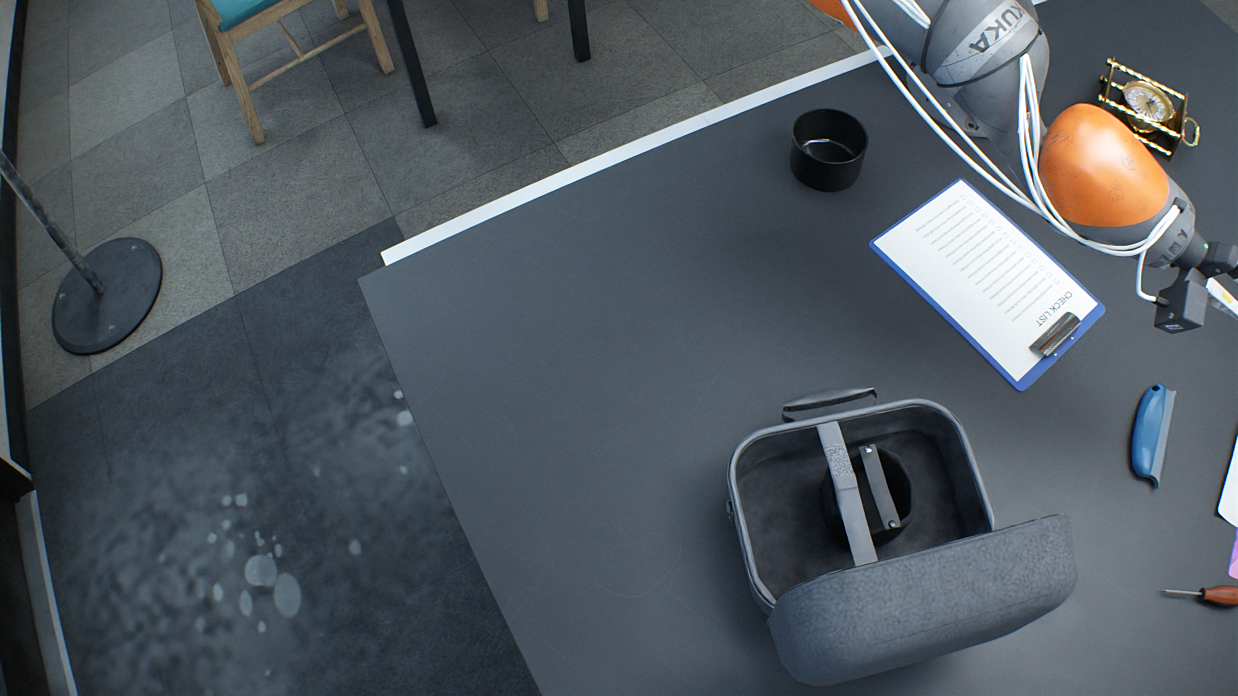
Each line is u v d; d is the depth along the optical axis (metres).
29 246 2.431
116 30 3.040
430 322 1.236
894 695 0.927
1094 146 0.810
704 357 1.181
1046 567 0.696
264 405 2.063
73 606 1.786
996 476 1.061
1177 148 1.349
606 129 2.477
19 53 3.044
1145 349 1.141
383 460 1.970
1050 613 0.958
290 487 1.943
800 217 1.298
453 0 2.871
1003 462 1.070
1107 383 1.117
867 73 1.462
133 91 2.794
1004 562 0.700
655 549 1.044
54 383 2.137
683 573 1.026
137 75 2.845
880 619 0.688
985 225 1.268
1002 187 0.851
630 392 1.160
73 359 2.176
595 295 1.244
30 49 3.081
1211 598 0.921
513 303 1.245
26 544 1.870
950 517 1.023
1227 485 1.008
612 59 2.641
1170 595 0.948
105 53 2.960
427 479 1.940
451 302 1.252
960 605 0.689
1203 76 1.455
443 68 2.674
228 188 2.470
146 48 2.933
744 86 2.545
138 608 1.786
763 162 1.360
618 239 1.294
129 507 1.927
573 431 1.134
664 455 1.109
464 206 2.356
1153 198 0.812
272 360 2.132
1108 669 0.910
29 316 2.274
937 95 1.368
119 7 3.138
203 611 1.783
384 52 2.616
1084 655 0.924
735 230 1.291
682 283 1.246
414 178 2.426
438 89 2.621
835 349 1.175
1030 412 1.104
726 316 1.213
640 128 2.472
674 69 2.600
